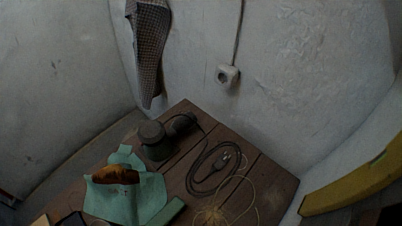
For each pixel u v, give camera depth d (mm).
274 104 411
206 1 358
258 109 469
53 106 844
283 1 225
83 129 1230
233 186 408
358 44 146
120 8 716
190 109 613
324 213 161
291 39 270
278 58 324
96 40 915
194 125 559
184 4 415
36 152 775
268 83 389
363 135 183
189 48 535
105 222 269
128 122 1586
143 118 1635
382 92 132
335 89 243
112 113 1468
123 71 1313
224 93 546
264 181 415
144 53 633
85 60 932
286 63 315
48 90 748
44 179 909
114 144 1382
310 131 355
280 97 383
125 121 1593
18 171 550
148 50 640
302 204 215
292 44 275
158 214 291
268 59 347
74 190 337
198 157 466
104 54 1050
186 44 533
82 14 683
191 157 472
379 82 132
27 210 521
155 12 511
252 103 475
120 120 1598
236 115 567
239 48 391
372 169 79
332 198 137
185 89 721
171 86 805
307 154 399
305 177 396
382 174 55
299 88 323
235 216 344
